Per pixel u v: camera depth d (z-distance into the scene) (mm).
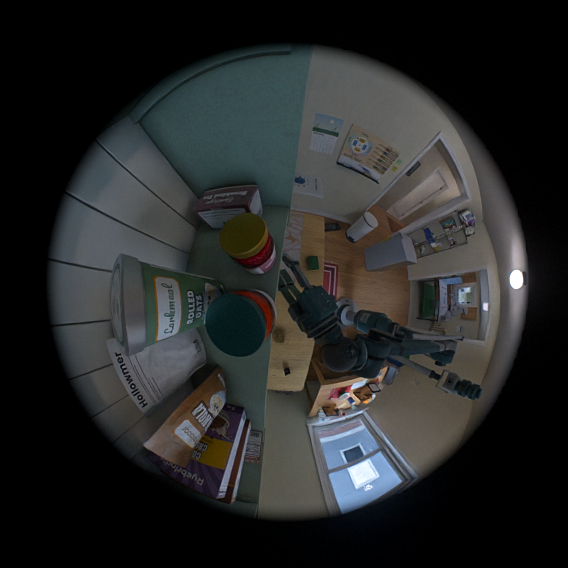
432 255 969
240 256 103
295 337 588
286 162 105
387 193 1382
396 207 1898
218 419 88
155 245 95
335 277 1587
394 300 1635
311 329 193
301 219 673
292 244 647
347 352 145
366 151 367
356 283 1606
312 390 1140
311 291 213
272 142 68
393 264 1059
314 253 650
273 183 154
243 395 164
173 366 77
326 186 1051
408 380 644
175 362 85
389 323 620
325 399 669
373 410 467
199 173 96
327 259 1616
